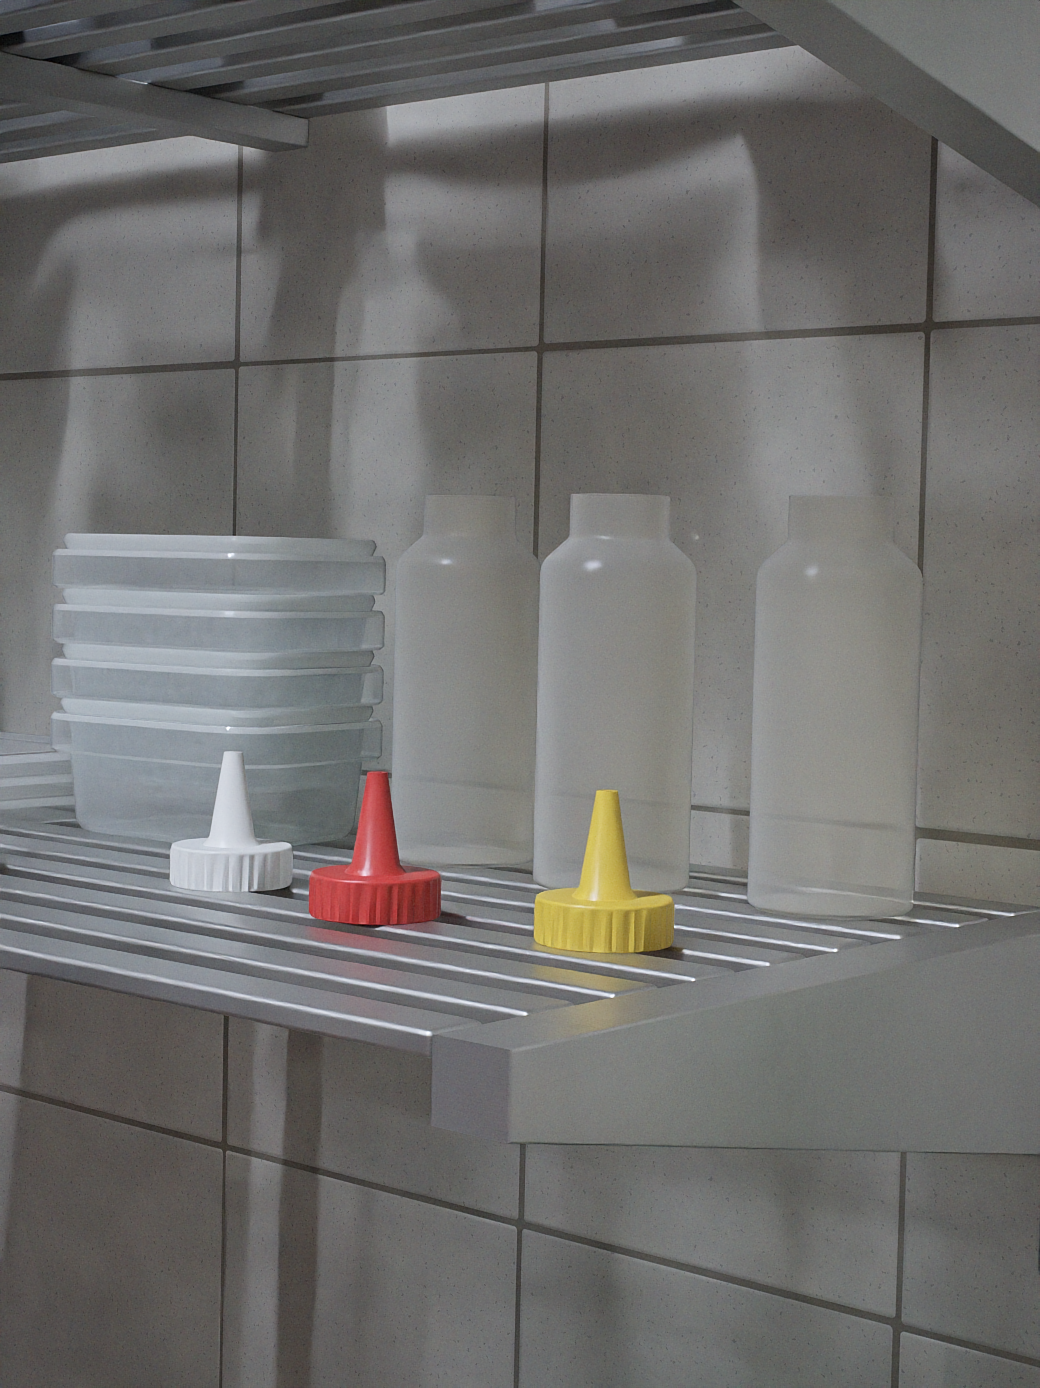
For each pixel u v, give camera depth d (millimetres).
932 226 928
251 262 1180
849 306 953
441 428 1100
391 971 711
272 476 1175
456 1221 1107
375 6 898
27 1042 1314
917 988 757
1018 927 831
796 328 970
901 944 787
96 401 1261
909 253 935
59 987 1295
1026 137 782
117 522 1253
